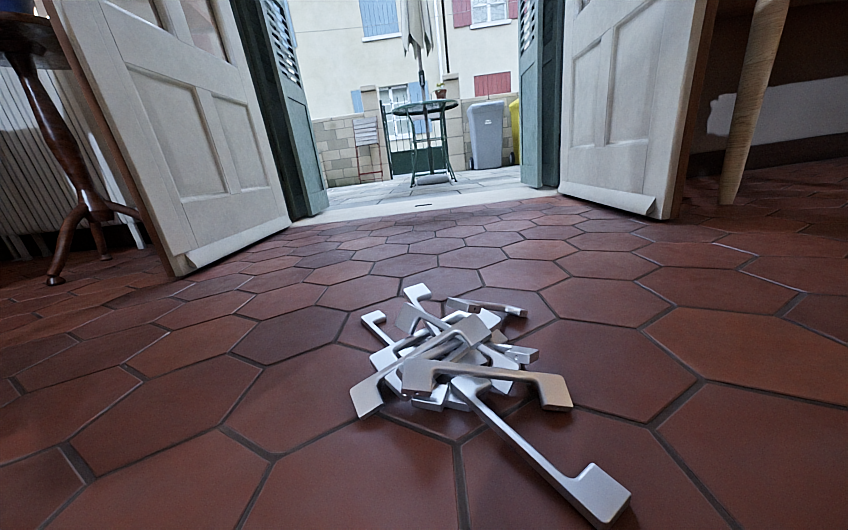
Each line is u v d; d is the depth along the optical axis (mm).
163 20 921
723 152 1424
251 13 1468
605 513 190
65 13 648
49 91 1233
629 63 890
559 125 1586
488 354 316
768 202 873
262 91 1503
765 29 768
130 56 786
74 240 1562
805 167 1325
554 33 1446
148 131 806
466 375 286
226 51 1203
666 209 799
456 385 298
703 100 1363
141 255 1287
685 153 753
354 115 4755
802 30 1284
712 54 1308
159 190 803
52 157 1313
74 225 1015
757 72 797
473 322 329
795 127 1403
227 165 1099
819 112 1384
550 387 283
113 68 730
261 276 795
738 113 841
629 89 899
